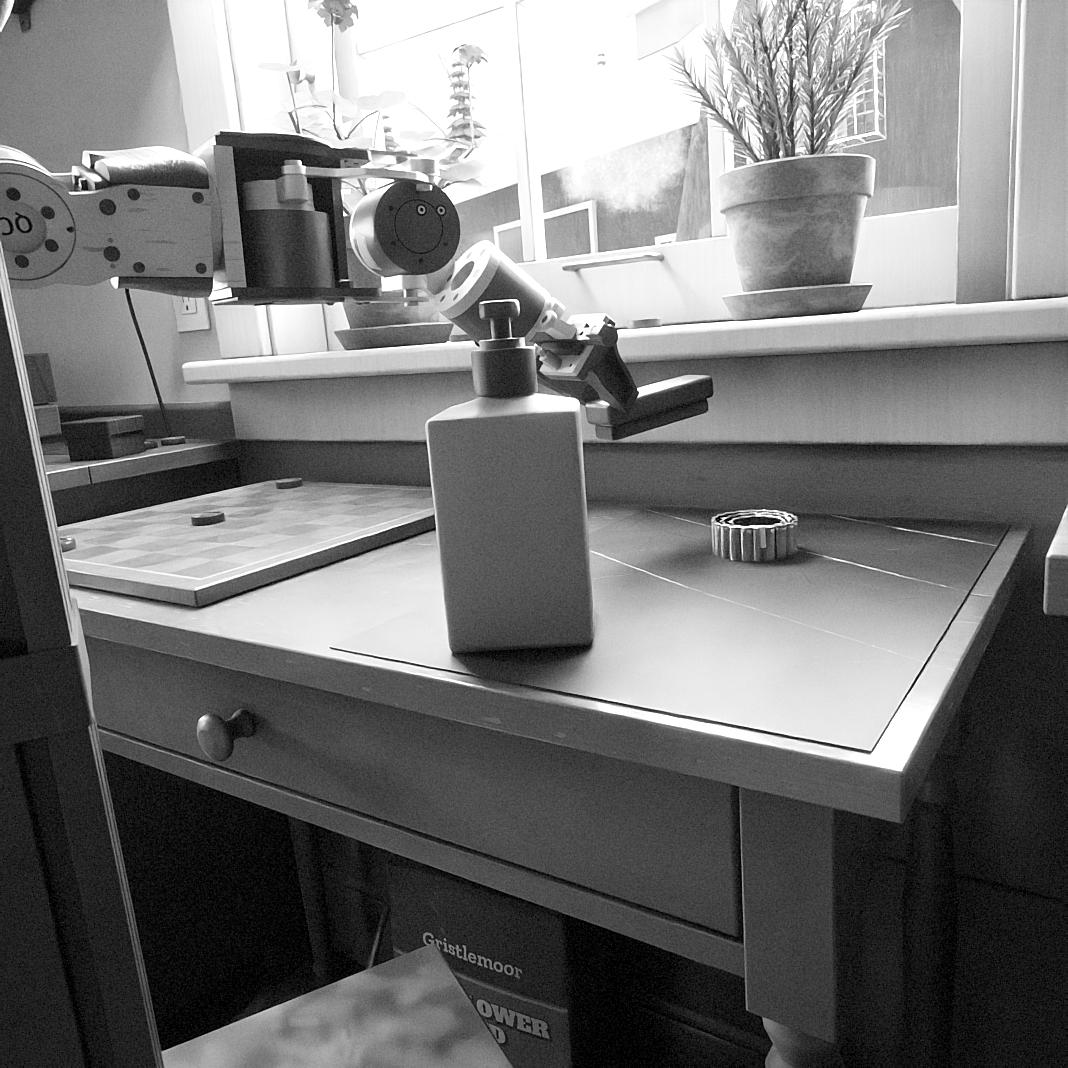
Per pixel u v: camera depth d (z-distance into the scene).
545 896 0.490
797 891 0.396
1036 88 0.610
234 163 0.514
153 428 1.296
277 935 1.261
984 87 0.718
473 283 0.559
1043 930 0.750
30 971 0.264
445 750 0.508
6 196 0.403
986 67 0.714
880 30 0.714
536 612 0.463
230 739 0.584
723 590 0.548
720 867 0.421
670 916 0.449
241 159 0.503
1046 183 0.618
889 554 0.600
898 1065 0.854
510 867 0.501
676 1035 0.991
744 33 0.755
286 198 0.481
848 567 0.577
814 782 0.341
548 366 0.586
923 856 0.686
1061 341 0.636
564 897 0.482
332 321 1.179
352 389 1.038
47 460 1.065
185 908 1.134
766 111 0.759
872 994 0.853
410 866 0.919
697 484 0.837
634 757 0.386
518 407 0.451
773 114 0.715
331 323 1.181
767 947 0.411
